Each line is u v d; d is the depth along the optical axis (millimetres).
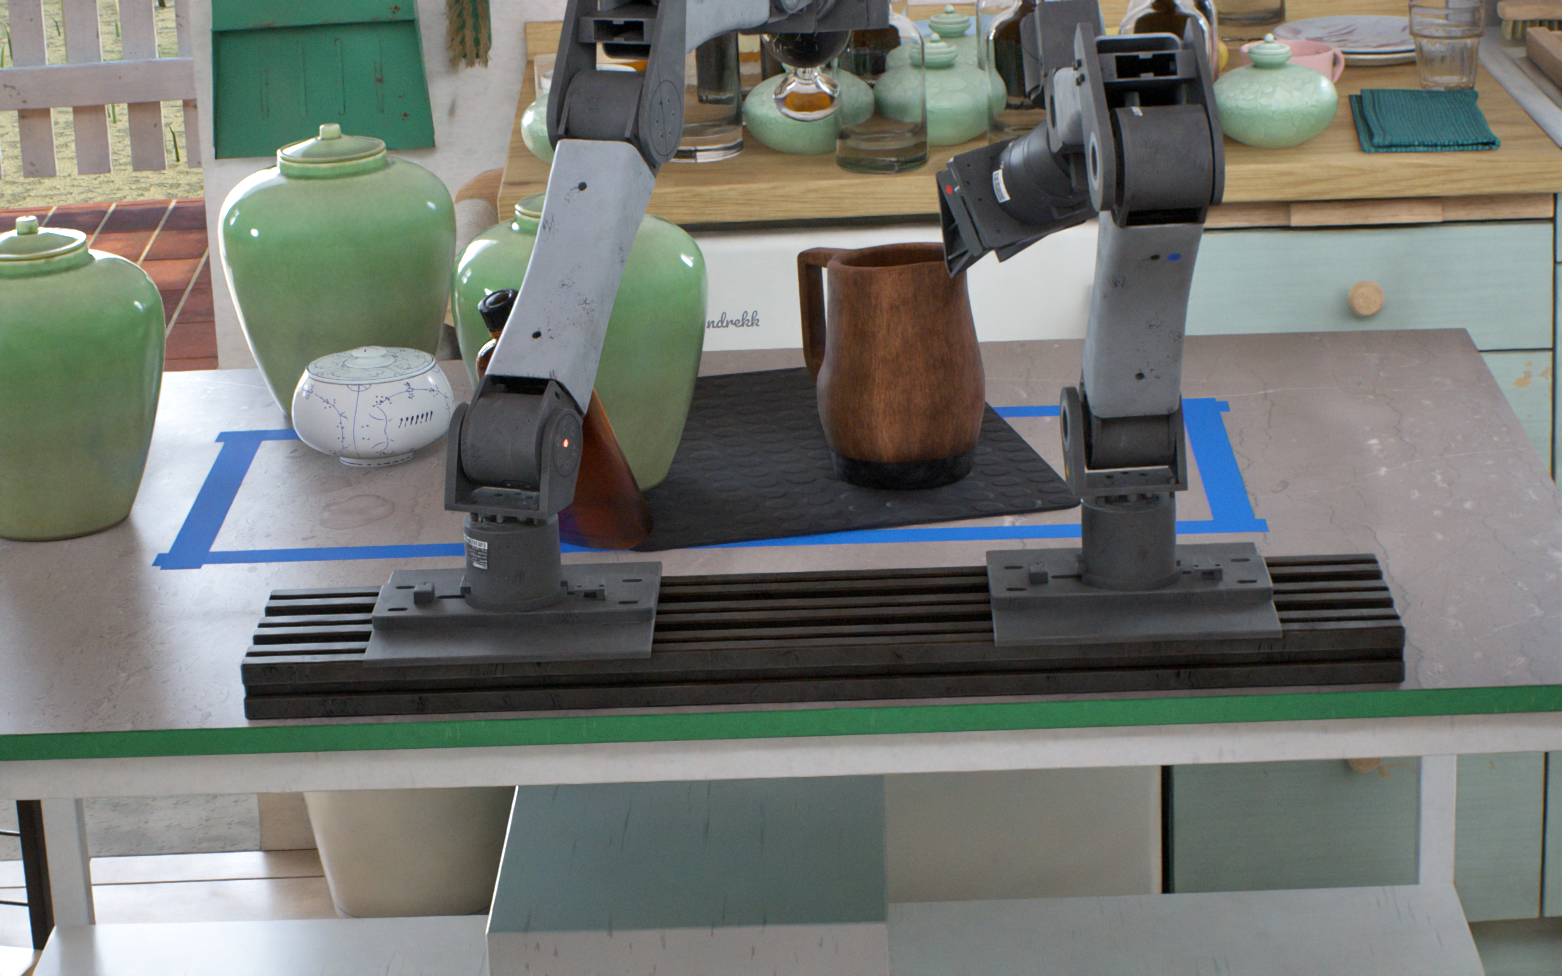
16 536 3129
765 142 3652
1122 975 3485
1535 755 3789
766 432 3286
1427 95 3755
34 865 4113
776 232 3622
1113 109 2486
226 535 3116
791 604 2756
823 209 3564
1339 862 3832
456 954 3617
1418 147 3557
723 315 3631
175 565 3050
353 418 3219
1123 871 3799
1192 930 3568
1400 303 3646
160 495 3229
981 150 2882
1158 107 2480
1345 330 3656
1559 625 2746
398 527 3110
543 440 2702
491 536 2714
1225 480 3105
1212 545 2808
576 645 2683
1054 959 3527
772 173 3595
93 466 3096
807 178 3568
